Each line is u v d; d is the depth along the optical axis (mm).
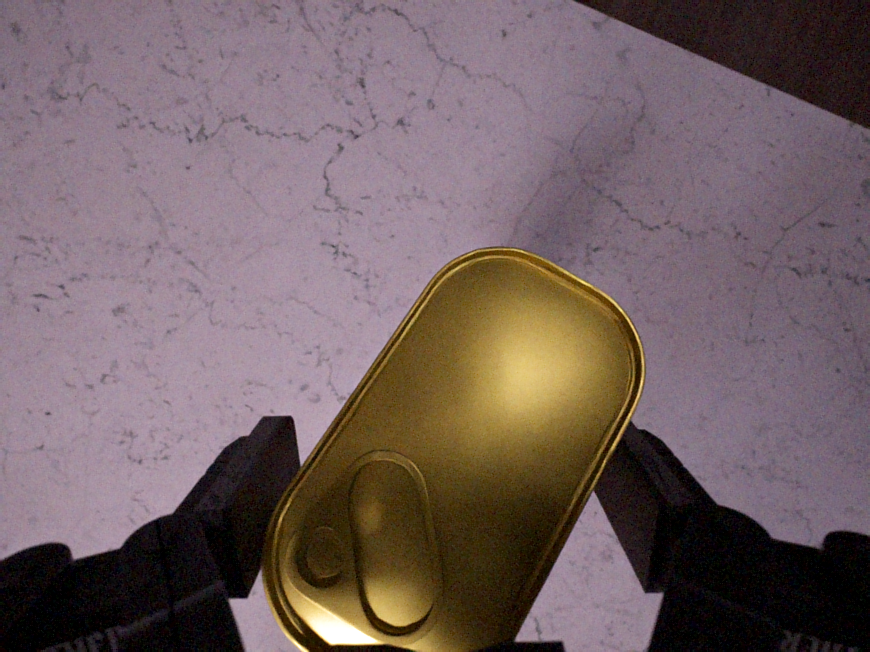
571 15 452
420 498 98
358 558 97
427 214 451
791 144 455
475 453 102
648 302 454
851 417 457
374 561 97
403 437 103
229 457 104
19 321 448
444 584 95
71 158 447
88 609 68
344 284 451
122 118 448
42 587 66
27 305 448
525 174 452
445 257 452
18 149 447
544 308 111
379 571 96
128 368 449
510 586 95
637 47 453
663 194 454
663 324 454
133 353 449
